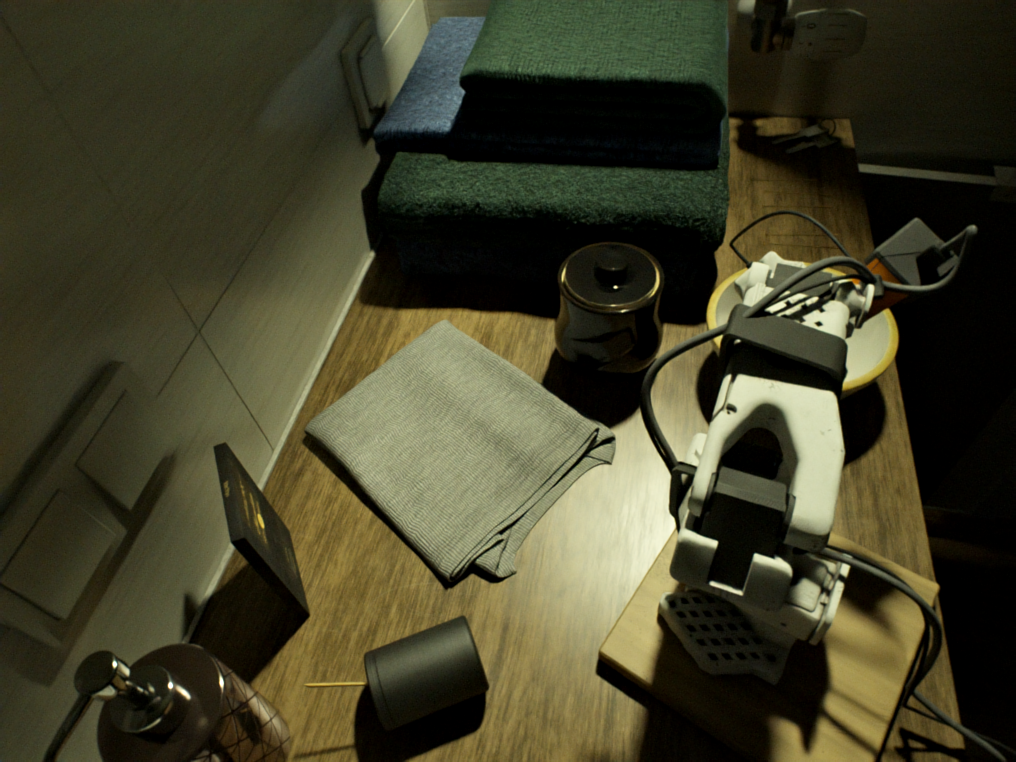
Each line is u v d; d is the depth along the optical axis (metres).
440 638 0.456
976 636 1.317
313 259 0.663
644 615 0.486
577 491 0.573
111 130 0.405
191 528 0.520
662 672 0.461
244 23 0.519
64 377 0.391
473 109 0.667
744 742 0.430
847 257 0.351
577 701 0.471
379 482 0.580
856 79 0.838
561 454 0.585
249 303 0.565
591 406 0.627
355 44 0.682
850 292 0.360
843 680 0.447
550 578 0.528
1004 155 0.871
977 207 0.883
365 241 0.776
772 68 0.849
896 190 0.900
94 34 0.386
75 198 0.385
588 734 0.457
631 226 0.638
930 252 0.380
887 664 0.450
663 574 0.503
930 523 1.469
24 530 0.364
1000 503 1.411
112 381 0.415
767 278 0.375
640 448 0.594
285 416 0.641
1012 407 1.210
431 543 0.544
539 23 0.692
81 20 0.376
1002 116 0.835
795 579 0.448
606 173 0.657
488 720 0.468
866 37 0.799
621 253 0.573
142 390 0.441
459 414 0.617
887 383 0.612
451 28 0.828
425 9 0.879
